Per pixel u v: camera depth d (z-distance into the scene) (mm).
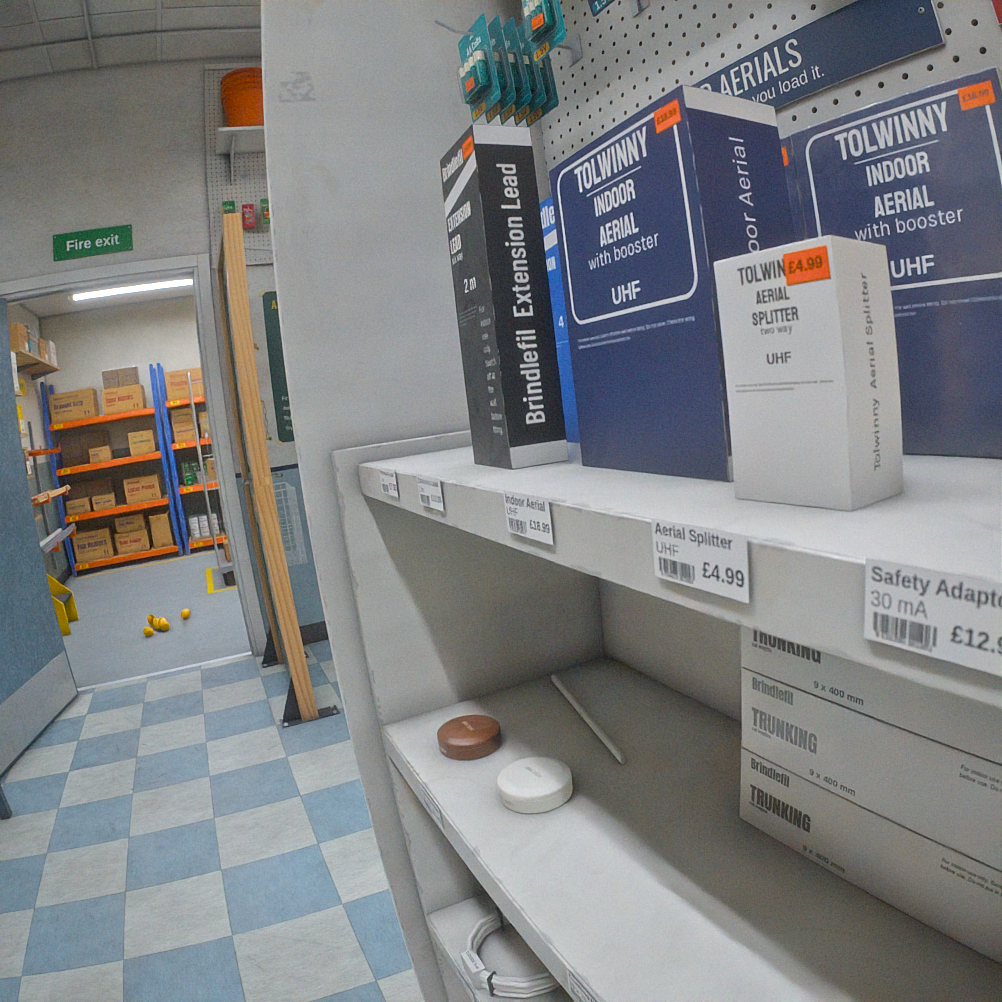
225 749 2351
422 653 872
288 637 2512
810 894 452
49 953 1195
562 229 491
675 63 640
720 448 380
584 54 773
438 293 857
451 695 897
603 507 348
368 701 863
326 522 818
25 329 4326
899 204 369
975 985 312
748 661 538
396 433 850
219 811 1924
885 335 277
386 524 834
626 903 484
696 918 453
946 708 369
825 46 471
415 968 931
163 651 3526
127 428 6413
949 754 368
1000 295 324
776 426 298
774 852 513
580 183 456
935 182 342
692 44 610
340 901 1498
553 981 733
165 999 1116
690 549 279
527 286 547
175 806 1947
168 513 6443
